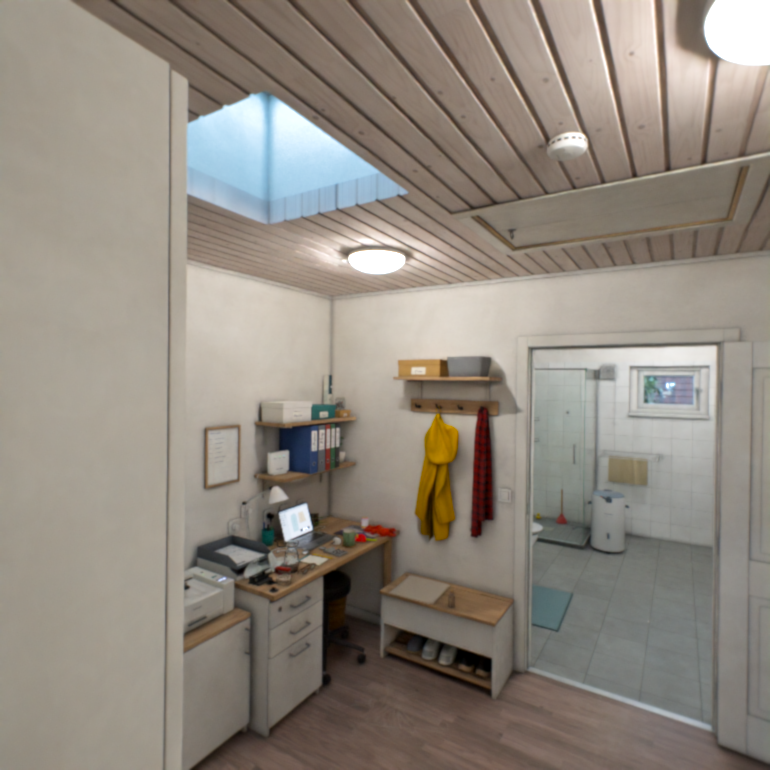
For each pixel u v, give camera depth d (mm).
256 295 3168
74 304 354
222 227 2131
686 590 4287
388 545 3470
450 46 966
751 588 2370
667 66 1022
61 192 346
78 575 360
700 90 1104
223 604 2463
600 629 3584
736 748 2409
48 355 340
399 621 3108
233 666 2402
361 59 1008
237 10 882
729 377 2421
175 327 427
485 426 3080
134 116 391
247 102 1980
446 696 2800
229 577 2621
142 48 396
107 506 377
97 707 373
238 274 3014
